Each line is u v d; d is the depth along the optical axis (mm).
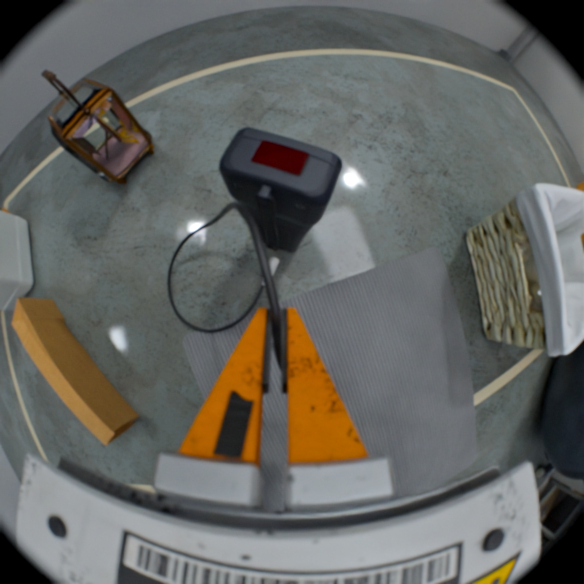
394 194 262
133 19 194
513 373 253
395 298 254
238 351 79
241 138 112
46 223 257
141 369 250
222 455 51
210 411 61
